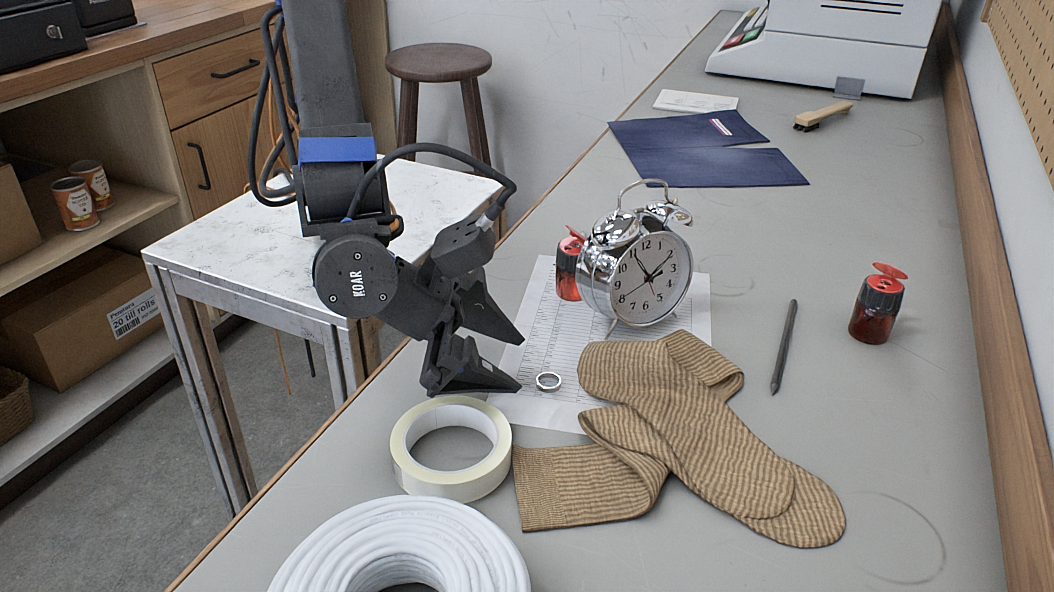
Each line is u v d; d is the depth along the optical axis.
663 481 0.588
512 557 0.470
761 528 0.556
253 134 0.718
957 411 0.674
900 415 0.668
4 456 1.644
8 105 1.425
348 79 0.599
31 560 1.552
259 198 0.769
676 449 0.606
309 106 0.589
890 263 0.895
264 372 2.077
